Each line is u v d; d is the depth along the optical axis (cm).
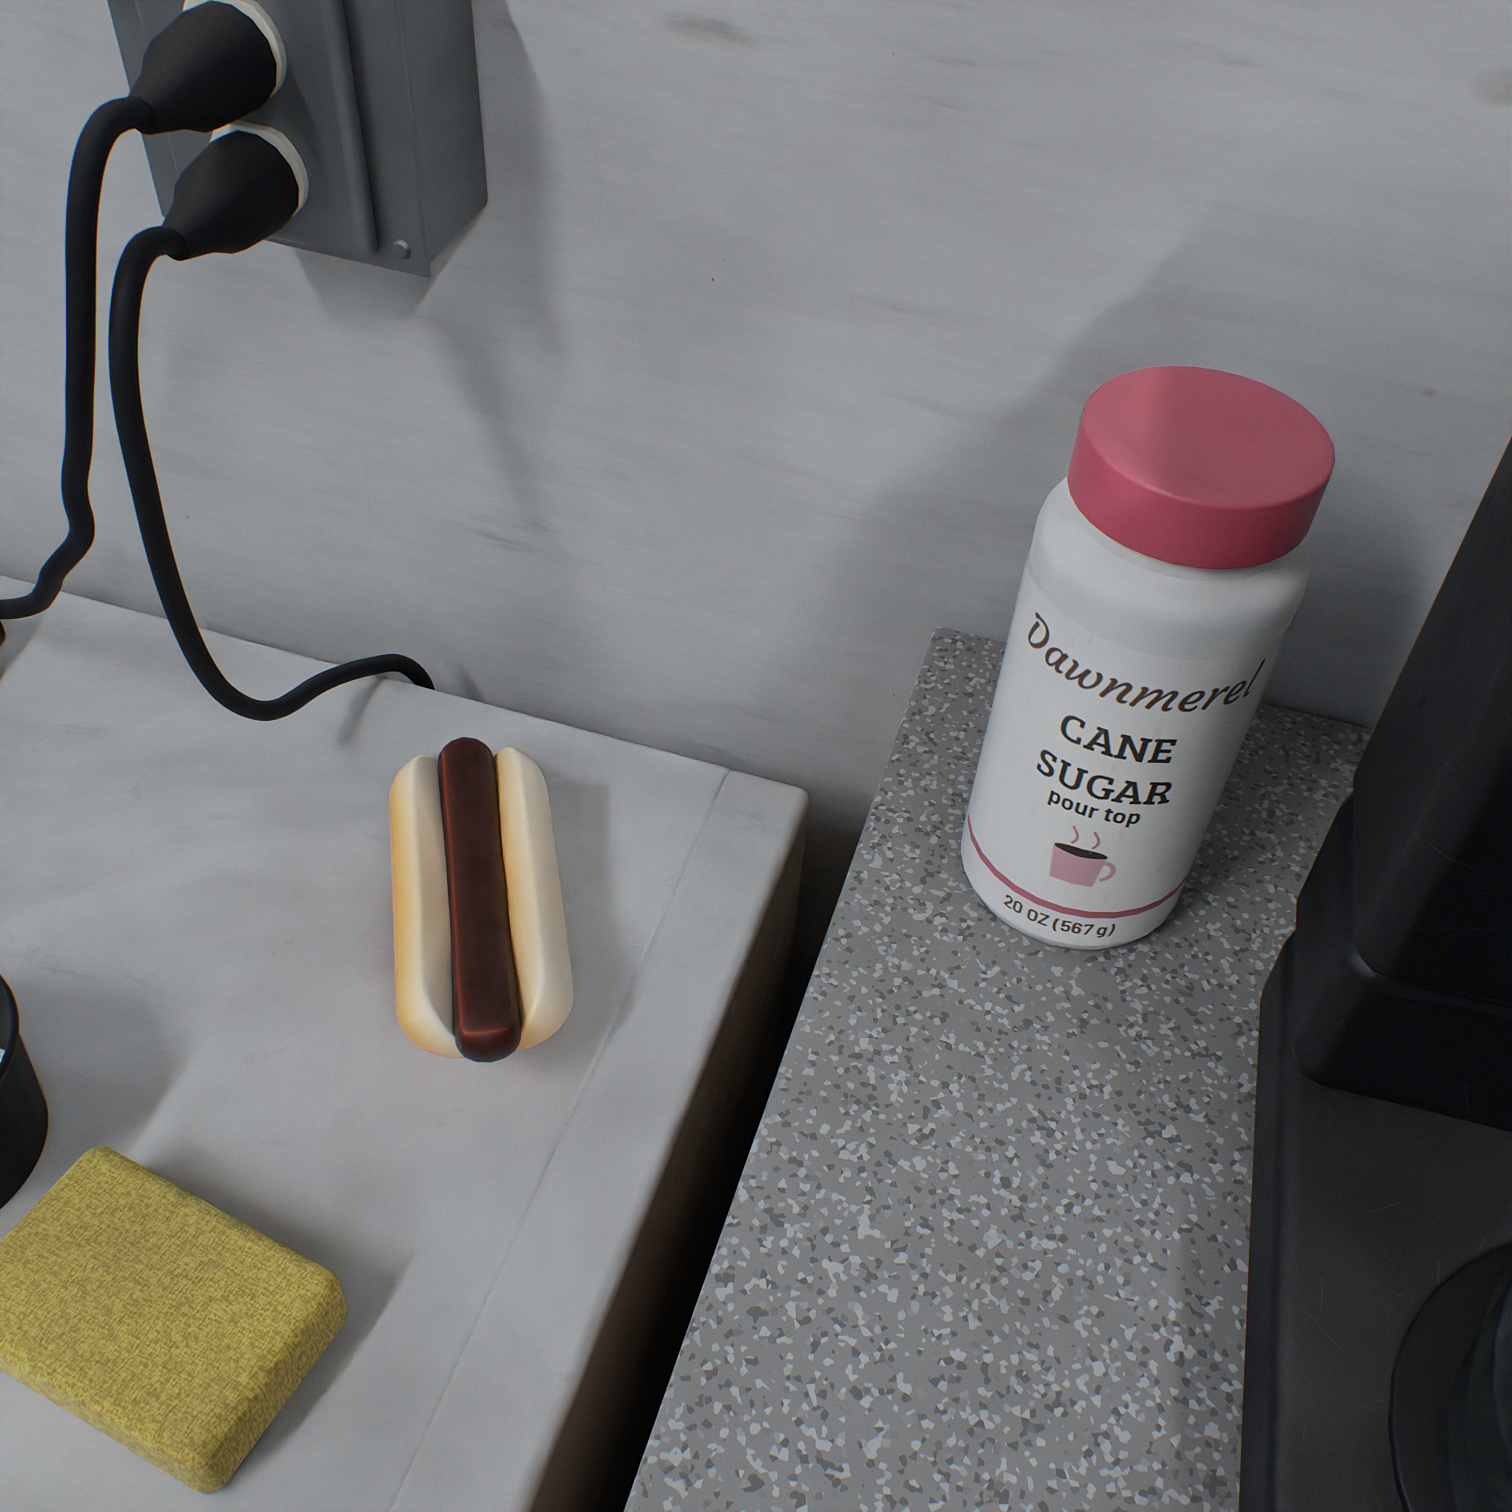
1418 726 37.2
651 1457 39.0
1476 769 33.2
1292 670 60.1
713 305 56.6
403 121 49.0
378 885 60.4
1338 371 51.2
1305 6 44.2
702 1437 39.4
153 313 65.1
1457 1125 42.6
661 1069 55.2
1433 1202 40.9
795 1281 42.5
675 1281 63.0
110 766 64.1
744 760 73.3
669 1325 64.7
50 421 71.6
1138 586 40.3
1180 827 46.7
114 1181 47.8
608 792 64.7
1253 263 49.6
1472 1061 40.2
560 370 60.7
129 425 47.0
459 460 65.6
